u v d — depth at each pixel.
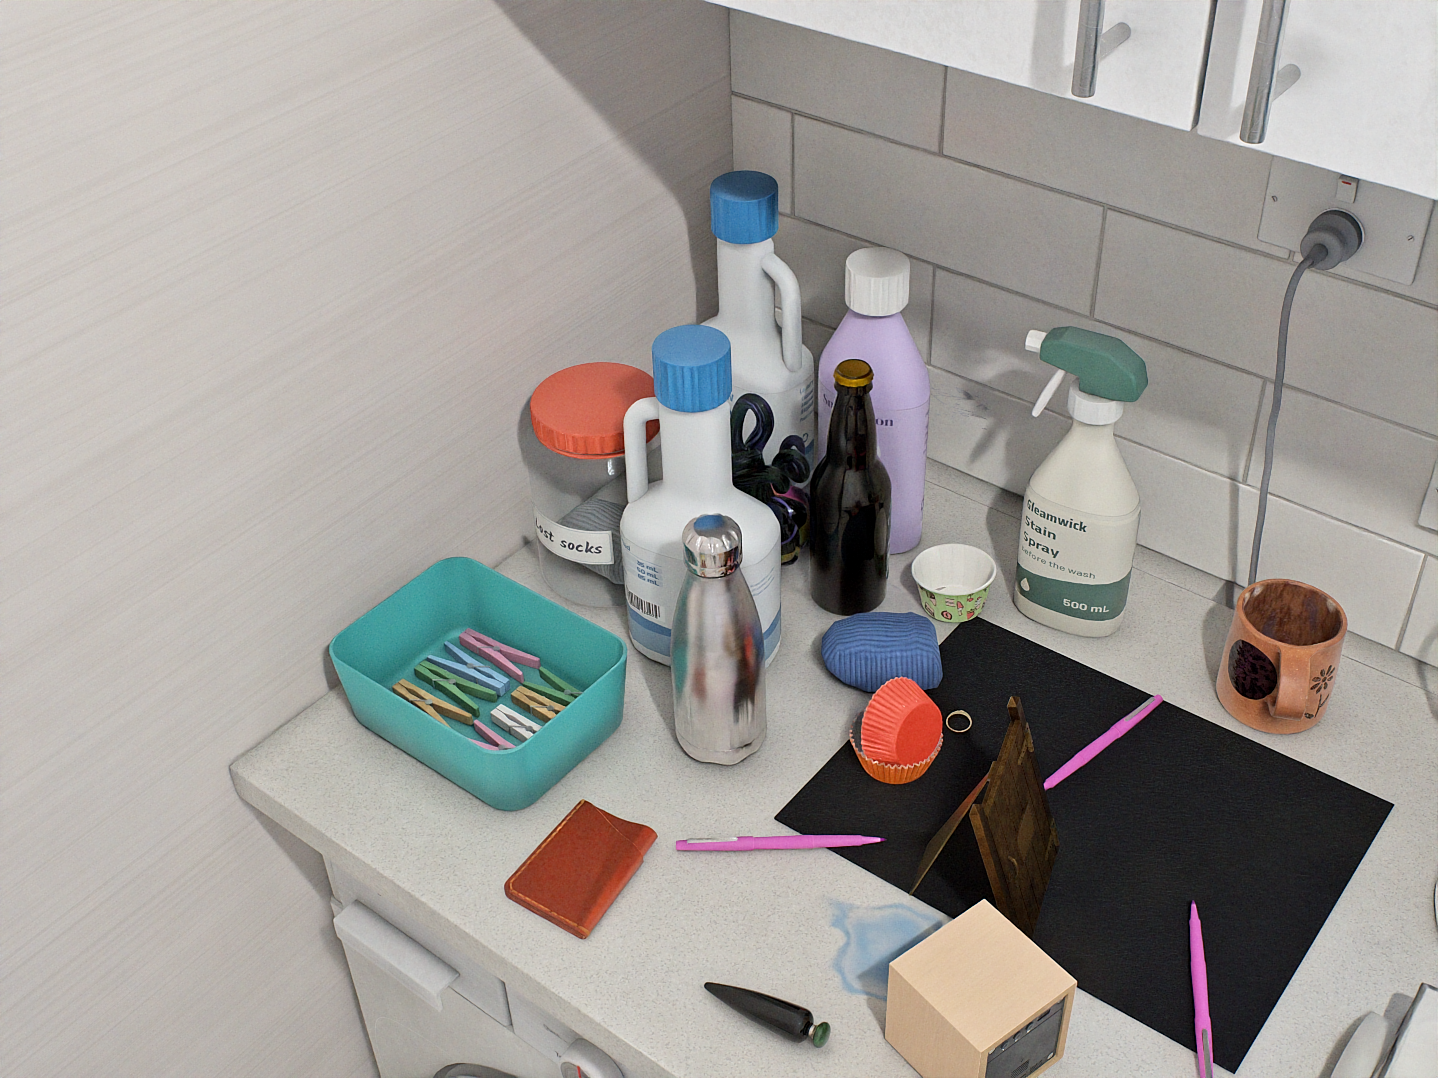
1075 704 1.294
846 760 1.255
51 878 1.176
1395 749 1.249
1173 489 1.389
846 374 1.258
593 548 1.357
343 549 1.292
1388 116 0.771
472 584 1.355
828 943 1.128
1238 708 1.267
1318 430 1.270
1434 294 1.153
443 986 1.281
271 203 1.106
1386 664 1.321
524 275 1.341
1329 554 1.324
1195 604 1.384
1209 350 1.295
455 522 1.390
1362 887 1.149
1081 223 1.309
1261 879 1.154
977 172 1.347
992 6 0.875
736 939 1.133
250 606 1.234
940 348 1.472
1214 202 1.225
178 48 1.003
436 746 1.225
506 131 1.261
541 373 1.407
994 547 1.451
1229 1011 1.072
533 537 1.487
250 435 1.169
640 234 1.444
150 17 0.979
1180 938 1.118
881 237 1.447
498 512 1.432
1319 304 1.214
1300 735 1.264
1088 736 1.267
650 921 1.147
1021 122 1.295
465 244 1.272
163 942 1.296
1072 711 1.288
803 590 1.414
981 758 1.252
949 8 0.892
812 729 1.286
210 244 1.078
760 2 0.971
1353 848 1.173
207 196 1.062
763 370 1.428
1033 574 1.344
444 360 1.303
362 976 1.452
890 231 1.437
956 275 1.417
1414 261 1.141
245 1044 1.429
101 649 1.134
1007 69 0.889
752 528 1.256
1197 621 1.368
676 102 1.414
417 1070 1.492
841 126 1.414
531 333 1.376
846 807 1.219
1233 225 1.225
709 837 1.204
